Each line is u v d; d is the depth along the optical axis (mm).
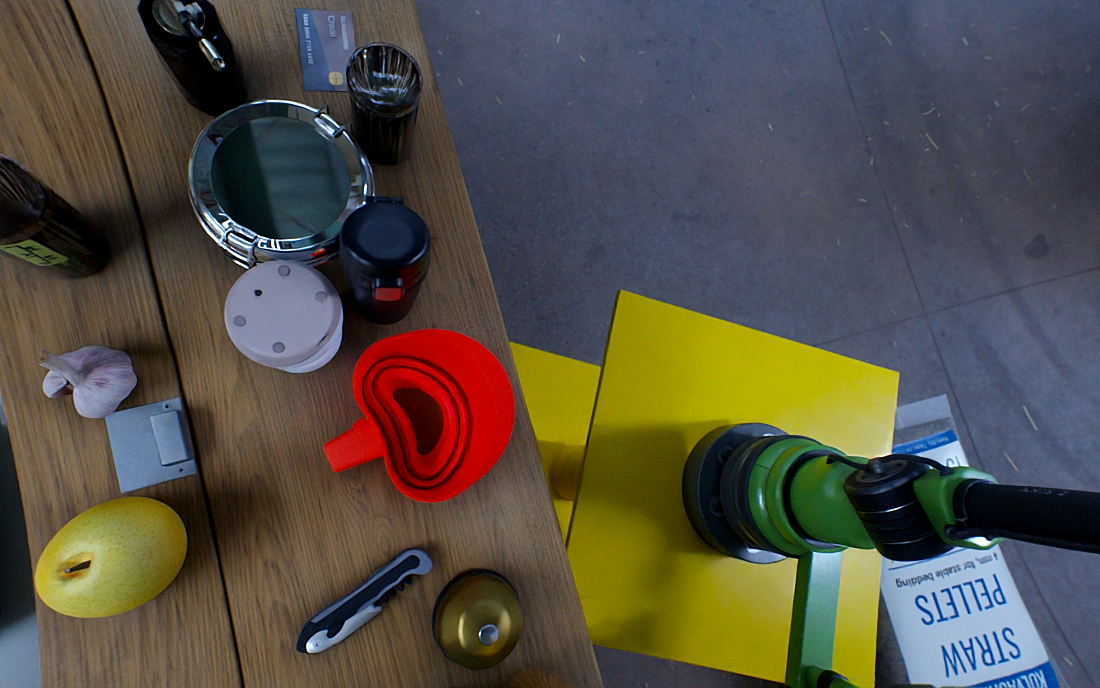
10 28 593
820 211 1952
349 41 663
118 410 560
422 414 621
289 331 483
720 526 820
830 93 2032
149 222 590
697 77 1921
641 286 1766
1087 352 2094
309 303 490
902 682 1365
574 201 1758
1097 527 465
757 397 914
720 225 1859
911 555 591
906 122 2086
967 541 550
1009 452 1969
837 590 736
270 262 491
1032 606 1893
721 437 840
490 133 1729
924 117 2106
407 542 599
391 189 650
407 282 469
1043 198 2160
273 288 486
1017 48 2224
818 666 710
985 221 2095
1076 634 1905
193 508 561
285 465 584
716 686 1634
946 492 554
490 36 1776
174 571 512
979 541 553
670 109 1881
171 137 607
